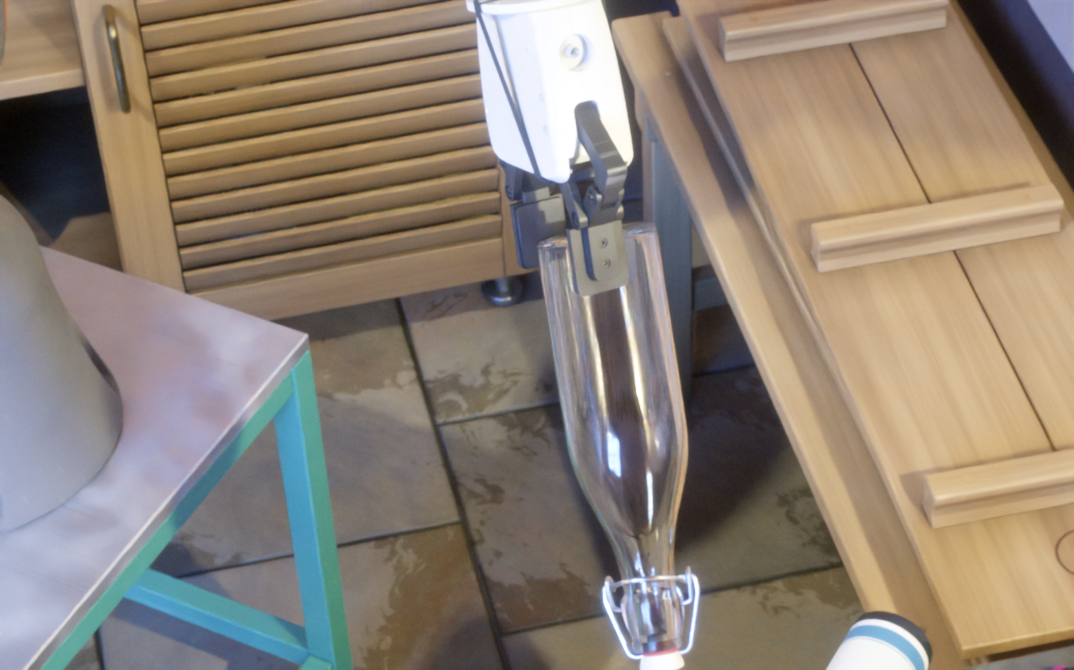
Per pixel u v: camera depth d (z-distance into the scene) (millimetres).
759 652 2542
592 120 1462
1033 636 1918
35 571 1961
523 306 2919
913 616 2015
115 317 2164
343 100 2630
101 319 2163
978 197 2225
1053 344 2139
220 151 2636
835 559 2626
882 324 2164
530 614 2590
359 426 2791
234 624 2420
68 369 2000
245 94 2596
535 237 1563
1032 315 2166
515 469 2735
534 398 2811
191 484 2036
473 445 2764
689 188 2398
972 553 1977
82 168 2982
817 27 2428
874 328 2161
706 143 2444
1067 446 2055
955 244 2226
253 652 2567
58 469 1997
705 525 2666
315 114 2637
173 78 2565
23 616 1929
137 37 2530
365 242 2756
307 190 2699
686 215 2621
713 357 2846
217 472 2071
